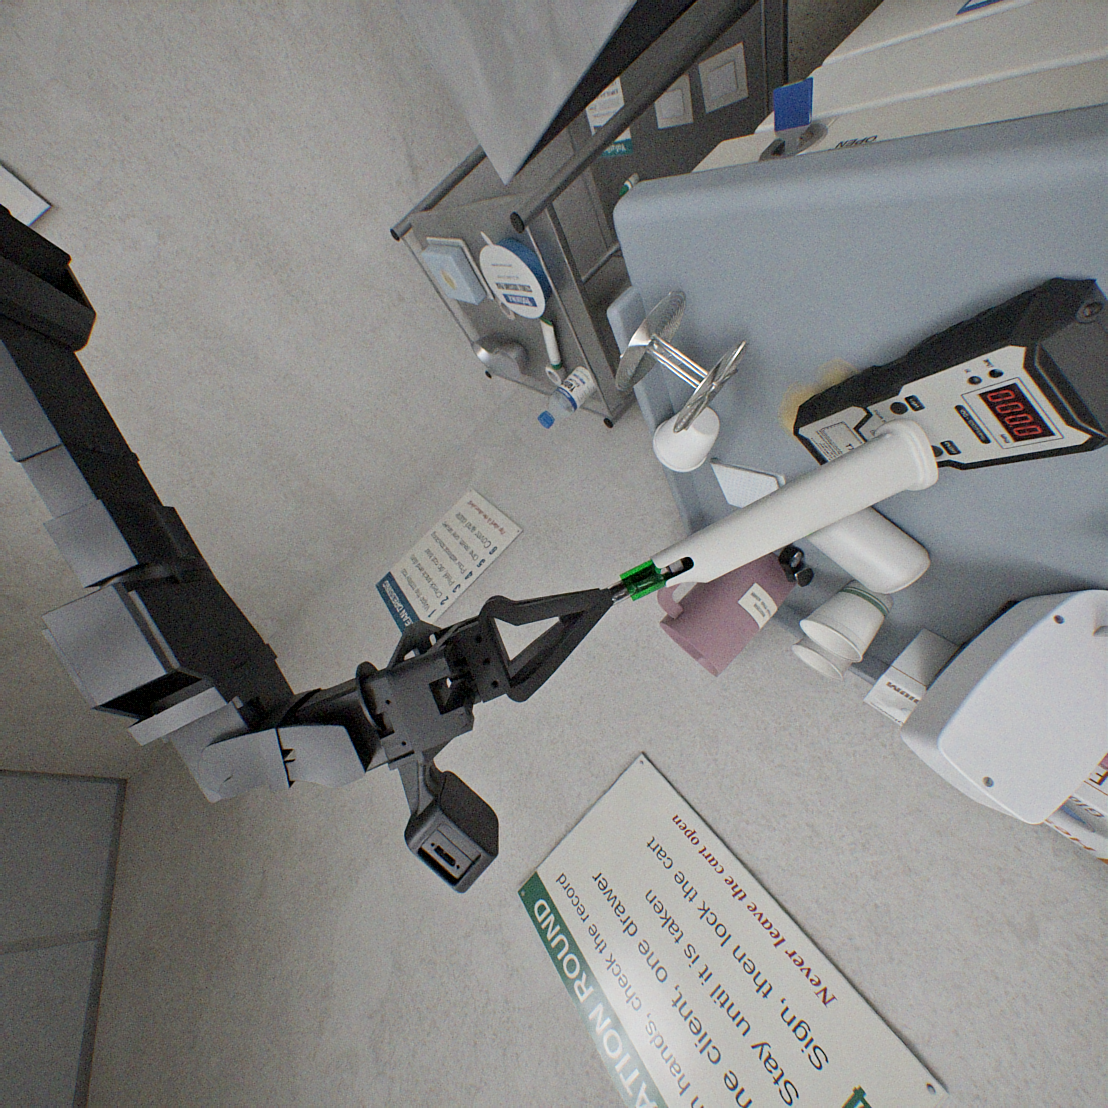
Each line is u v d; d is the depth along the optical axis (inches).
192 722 7.96
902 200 7.59
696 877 22.49
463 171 39.07
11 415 7.34
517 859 27.31
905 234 7.91
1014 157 6.45
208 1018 31.76
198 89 30.54
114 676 6.93
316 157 35.64
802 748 23.37
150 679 7.01
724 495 20.70
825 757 22.72
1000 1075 15.76
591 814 26.37
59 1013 35.35
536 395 53.99
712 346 13.69
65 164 28.96
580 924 23.81
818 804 21.90
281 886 34.64
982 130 6.96
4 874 39.15
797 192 8.78
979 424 8.30
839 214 8.43
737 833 22.83
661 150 38.81
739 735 25.06
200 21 29.19
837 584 19.34
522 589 38.67
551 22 13.15
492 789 30.45
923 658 16.53
